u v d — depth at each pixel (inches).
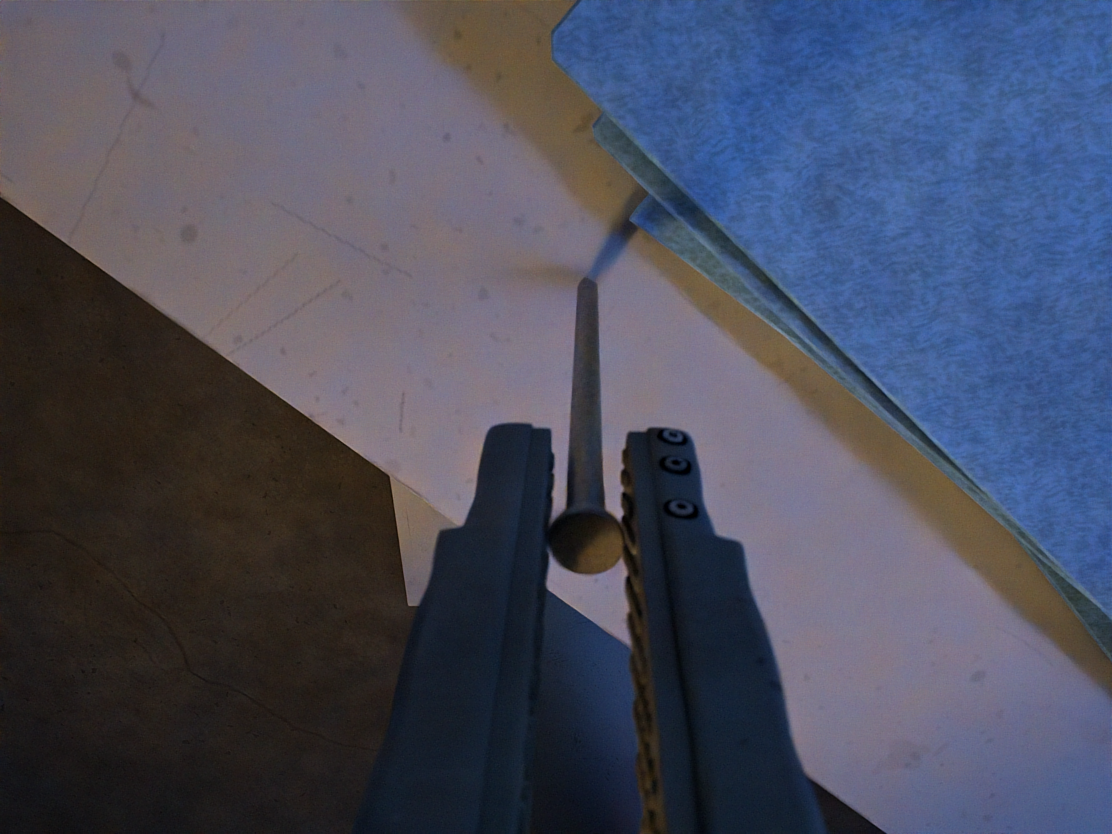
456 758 3.10
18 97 9.64
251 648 50.50
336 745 53.41
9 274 41.60
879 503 11.39
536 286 10.34
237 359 10.85
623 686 25.41
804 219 7.79
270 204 10.04
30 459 45.77
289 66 9.41
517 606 3.95
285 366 10.87
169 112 9.65
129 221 10.18
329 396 11.02
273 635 50.05
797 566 11.84
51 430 45.01
